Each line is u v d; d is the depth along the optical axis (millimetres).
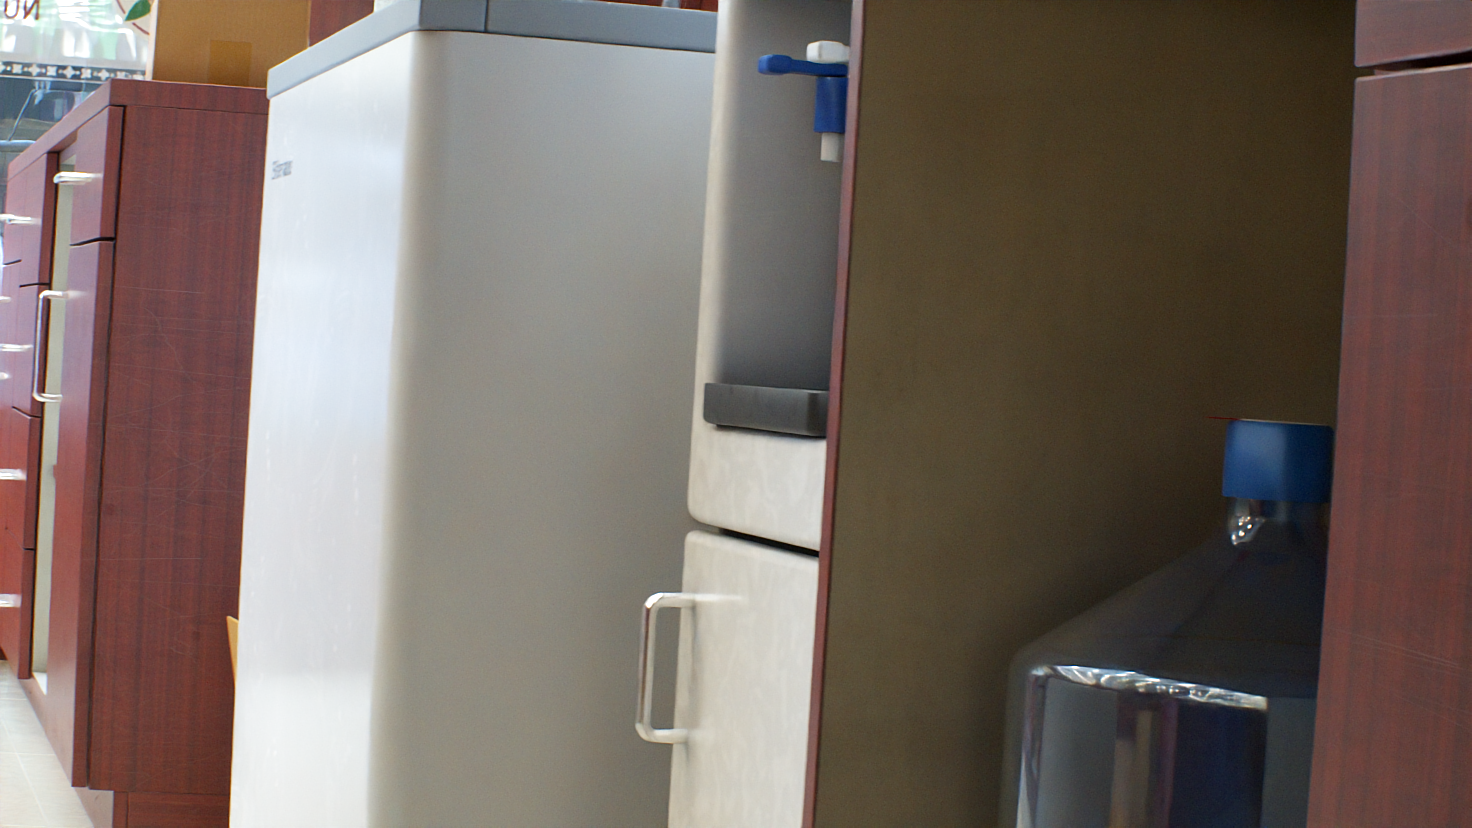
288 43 3476
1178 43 1712
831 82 1923
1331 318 1746
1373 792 1030
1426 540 1007
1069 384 1698
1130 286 1708
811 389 2000
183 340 3357
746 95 1991
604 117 2123
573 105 2116
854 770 1668
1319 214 1742
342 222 2331
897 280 1666
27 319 4457
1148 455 1714
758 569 1862
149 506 3351
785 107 1999
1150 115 1708
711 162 2008
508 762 2116
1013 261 1686
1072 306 1697
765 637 1841
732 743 1892
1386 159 1047
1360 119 1067
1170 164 1713
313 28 5369
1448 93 1007
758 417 1859
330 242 2380
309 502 2407
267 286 2701
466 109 2094
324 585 2318
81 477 3371
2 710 4577
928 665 1678
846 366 1659
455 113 2091
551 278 2115
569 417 2122
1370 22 1062
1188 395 1720
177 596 3363
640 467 2138
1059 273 1694
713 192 2000
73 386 3548
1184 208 1716
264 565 2626
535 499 2116
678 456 2146
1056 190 1693
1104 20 1698
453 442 2098
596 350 2126
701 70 2142
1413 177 1028
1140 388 1711
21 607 4288
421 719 2097
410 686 2095
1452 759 980
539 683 2121
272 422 2624
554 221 2114
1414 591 1012
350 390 2252
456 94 2091
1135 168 1706
